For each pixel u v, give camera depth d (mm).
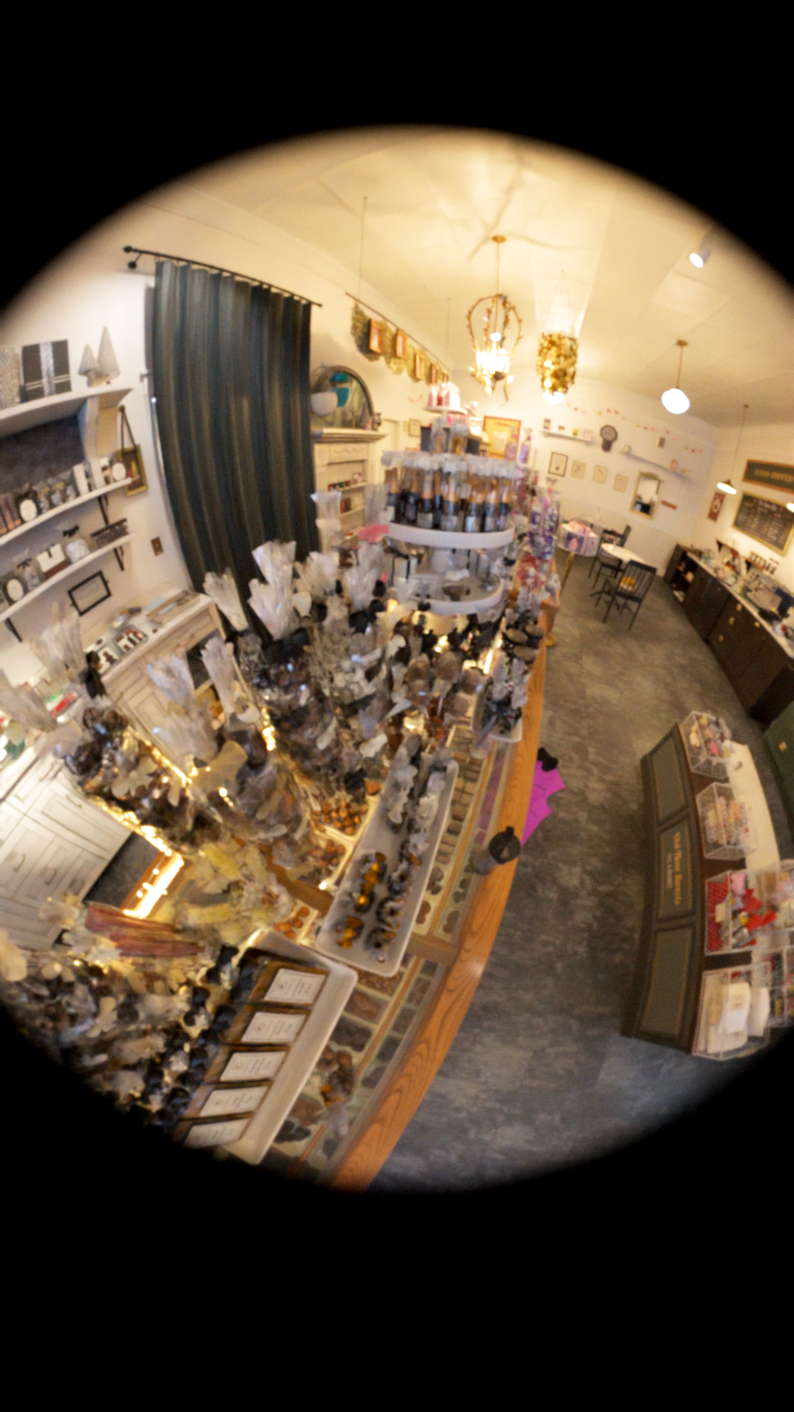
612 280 701
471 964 308
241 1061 103
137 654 1009
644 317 980
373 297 1624
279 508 2085
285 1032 172
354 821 718
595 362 2473
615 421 3625
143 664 1071
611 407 3474
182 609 1258
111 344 381
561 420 4110
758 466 1800
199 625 1363
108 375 476
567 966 767
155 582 1386
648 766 1515
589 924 915
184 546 1411
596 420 3796
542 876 1156
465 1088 339
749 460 1957
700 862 718
